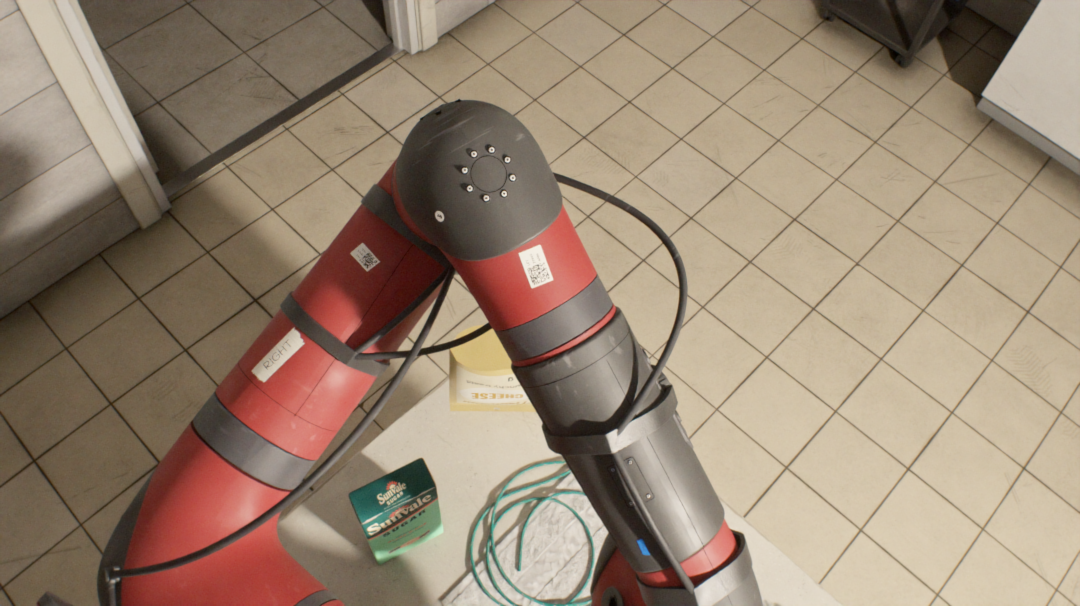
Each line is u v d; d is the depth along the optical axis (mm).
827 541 1916
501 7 2783
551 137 2505
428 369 2093
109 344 2092
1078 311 2265
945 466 2021
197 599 656
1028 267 2332
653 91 2618
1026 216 2425
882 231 2374
